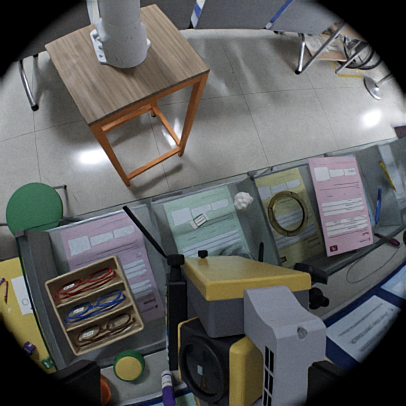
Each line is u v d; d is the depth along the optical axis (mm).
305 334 134
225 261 320
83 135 1314
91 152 1306
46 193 955
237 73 1655
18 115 1244
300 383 126
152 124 1424
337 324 470
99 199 1266
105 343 380
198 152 1455
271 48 1801
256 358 169
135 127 1395
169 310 301
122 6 418
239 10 1051
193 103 836
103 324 407
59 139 1278
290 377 126
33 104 1231
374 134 1891
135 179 1333
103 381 367
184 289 311
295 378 126
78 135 1308
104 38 514
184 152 1434
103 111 567
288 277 199
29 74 1305
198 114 1509
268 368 135
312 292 510
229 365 161
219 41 1688
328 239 557
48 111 1292
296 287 198
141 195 1323
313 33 1389
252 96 1640
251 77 1677
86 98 564
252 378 161
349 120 1838
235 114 1574
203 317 199
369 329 417
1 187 1148
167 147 1416
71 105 1332
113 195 1288
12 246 1108
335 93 1868
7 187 1157
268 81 1707
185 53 659
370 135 1872
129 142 1369
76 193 1244
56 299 374
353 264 560
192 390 178
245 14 1094
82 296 392
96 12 1512
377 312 455
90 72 581
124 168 1331
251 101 1628
